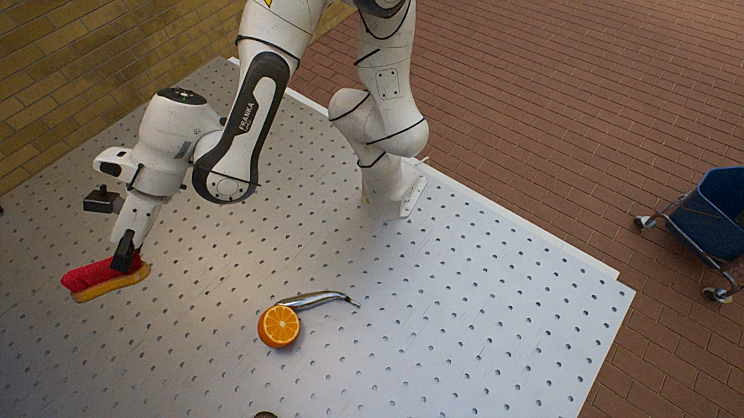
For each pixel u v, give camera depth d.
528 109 2.562
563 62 2.803
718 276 1.863
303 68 2.949
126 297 1.042
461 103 2.632
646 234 2.008
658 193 2.141
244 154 0.594
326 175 1.233
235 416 0.866
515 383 0.868
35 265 1.115
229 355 0.941
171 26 2.180
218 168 0.583
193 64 2.400
